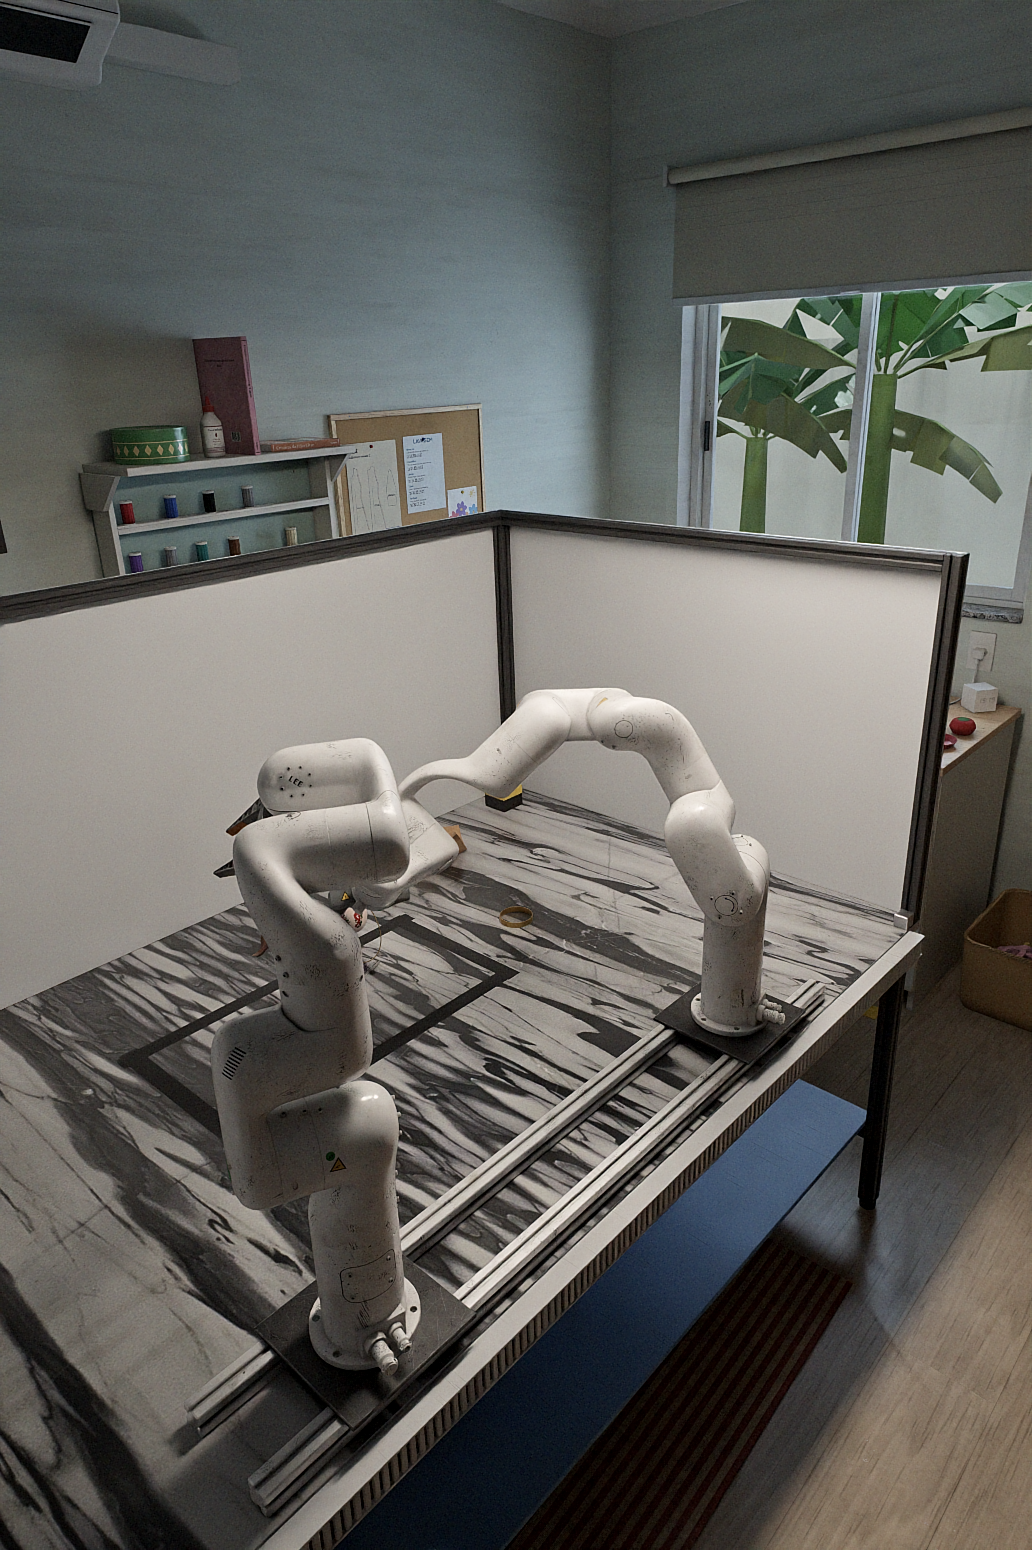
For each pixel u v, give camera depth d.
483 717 2.594
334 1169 1.032
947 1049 2.793
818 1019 1.744
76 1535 1.017
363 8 2.650
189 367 2.515
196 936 2.056
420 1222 1.321
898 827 2.005
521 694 2.605
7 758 1.746
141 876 1.986
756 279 3.219
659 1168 1.438
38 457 2.301
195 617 1.941
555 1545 1.667
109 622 1.821
